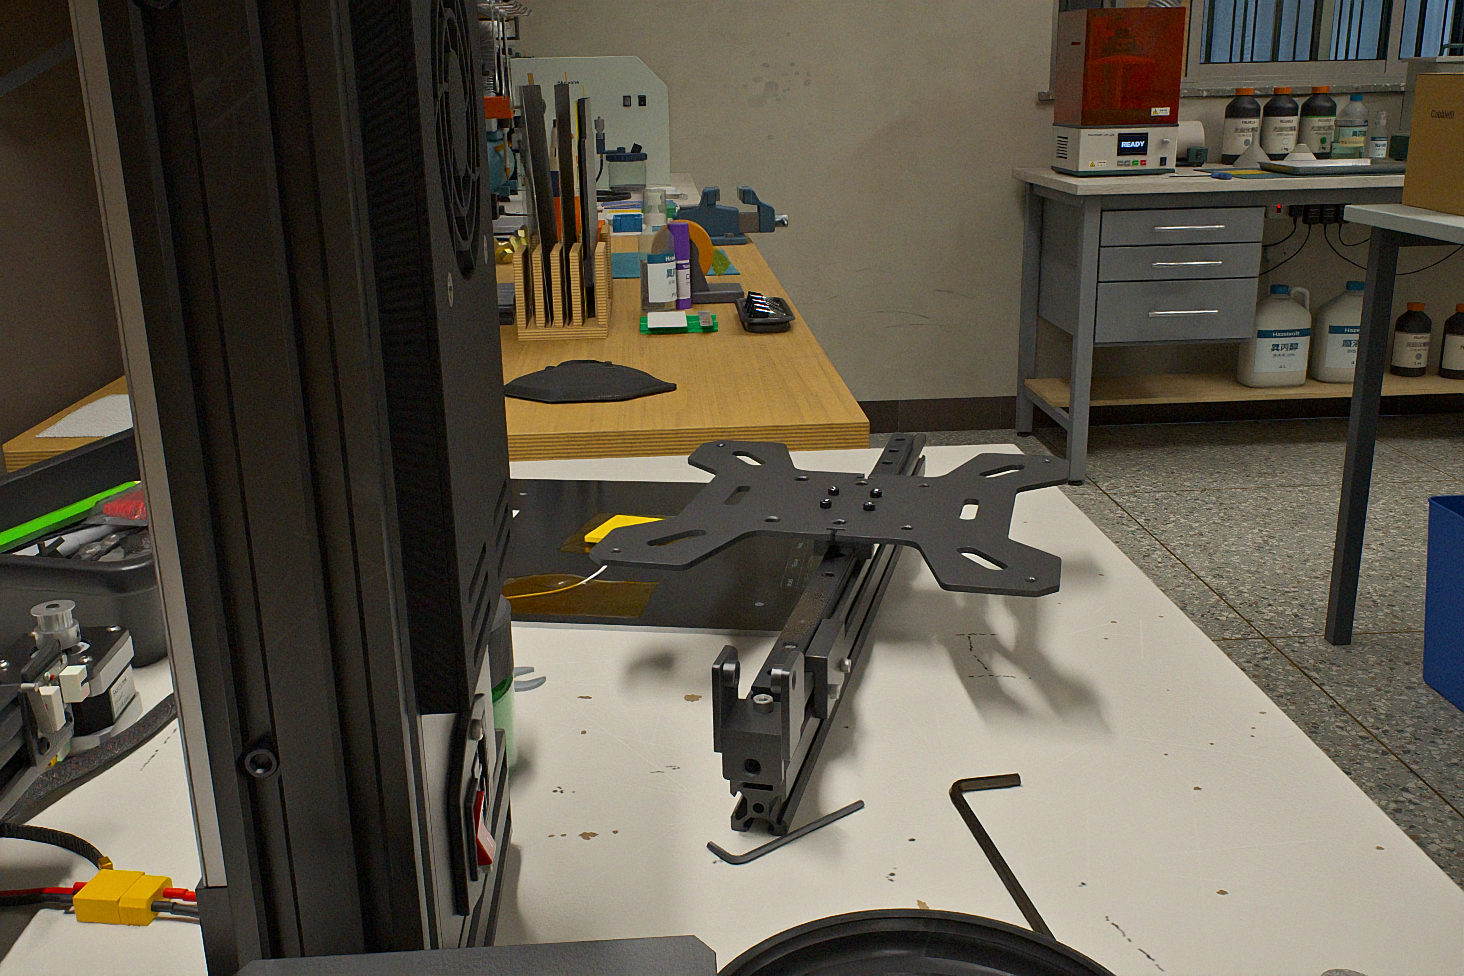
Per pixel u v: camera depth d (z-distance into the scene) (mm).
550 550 744
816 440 1020
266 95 239
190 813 488
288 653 268
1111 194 3208
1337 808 475
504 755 454
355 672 277
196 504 258
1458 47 3534
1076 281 3285
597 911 426
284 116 245
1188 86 3728
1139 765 507
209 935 308
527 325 1376
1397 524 3070
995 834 464
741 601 666
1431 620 2243
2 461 933
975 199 3759
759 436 1017
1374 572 2785
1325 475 3446
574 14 3559
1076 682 577
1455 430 3837
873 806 483
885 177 3728
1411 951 398
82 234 1187
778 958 386
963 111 3689
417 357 273
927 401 3919
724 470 676
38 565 585
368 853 289
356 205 249
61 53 1005
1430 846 1811
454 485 286
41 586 596
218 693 270
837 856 453
